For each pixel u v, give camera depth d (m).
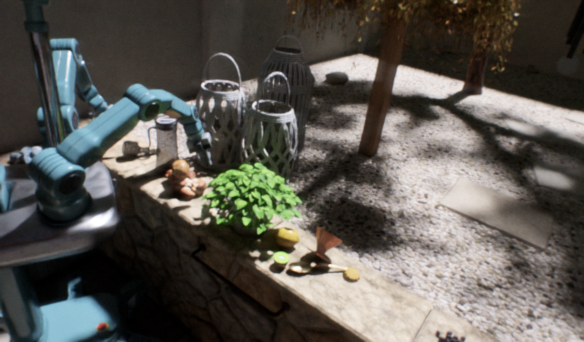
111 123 1.096
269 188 1.365
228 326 1.623
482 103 3.402
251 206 1.430
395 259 1.490
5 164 1.868
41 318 1.455
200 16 2.652
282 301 1.328
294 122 1.724
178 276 1.782
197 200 1.629
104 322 1.562
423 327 1.182
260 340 1.527
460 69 4.445
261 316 1.437
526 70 4.728
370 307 1.224
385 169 2.160
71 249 1.116
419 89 3.562
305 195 1.825
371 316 1.192
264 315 1.432
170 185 1.649
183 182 1.623
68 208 1.075
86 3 2.024
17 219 1.104
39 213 1.104
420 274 1.431
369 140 2.227
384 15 2.044
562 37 4.613
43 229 1.082
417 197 1.936
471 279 1.444
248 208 1.322
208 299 1.677
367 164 2.185
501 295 1.386
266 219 1.330
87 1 2.024
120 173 1.750
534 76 4.532
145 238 1.829
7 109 1.911
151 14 2.351
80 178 1.055
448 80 3.961
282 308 1.301
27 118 2.003
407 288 1.357
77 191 1.090
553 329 1.266
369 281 1.328
